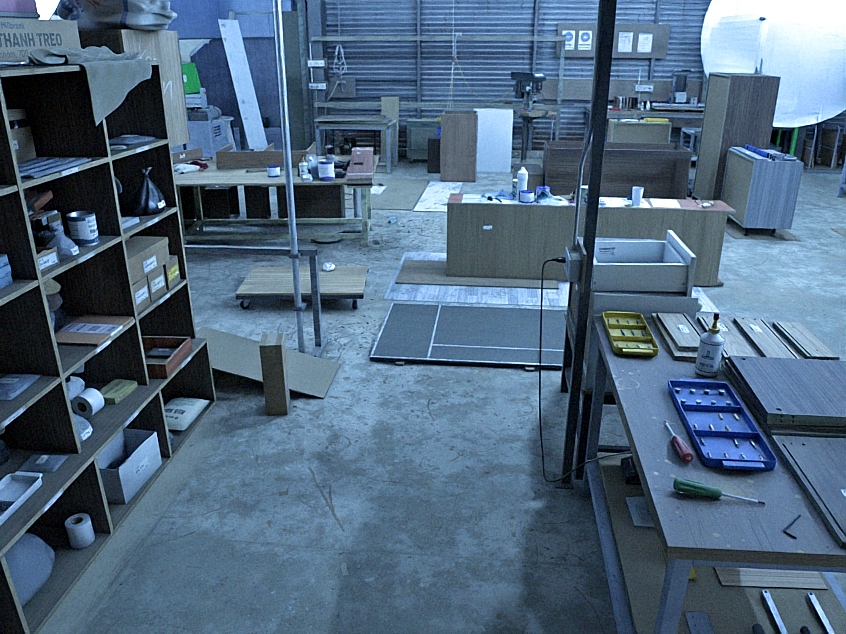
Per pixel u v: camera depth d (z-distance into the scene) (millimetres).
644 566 2157
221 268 5666
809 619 1936
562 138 10932
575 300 3278
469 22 10407
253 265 5739
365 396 3617
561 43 10015
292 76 10942
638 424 1843
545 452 3119
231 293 5100
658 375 2114
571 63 10472
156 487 2864
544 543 2547
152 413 2961
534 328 4381
